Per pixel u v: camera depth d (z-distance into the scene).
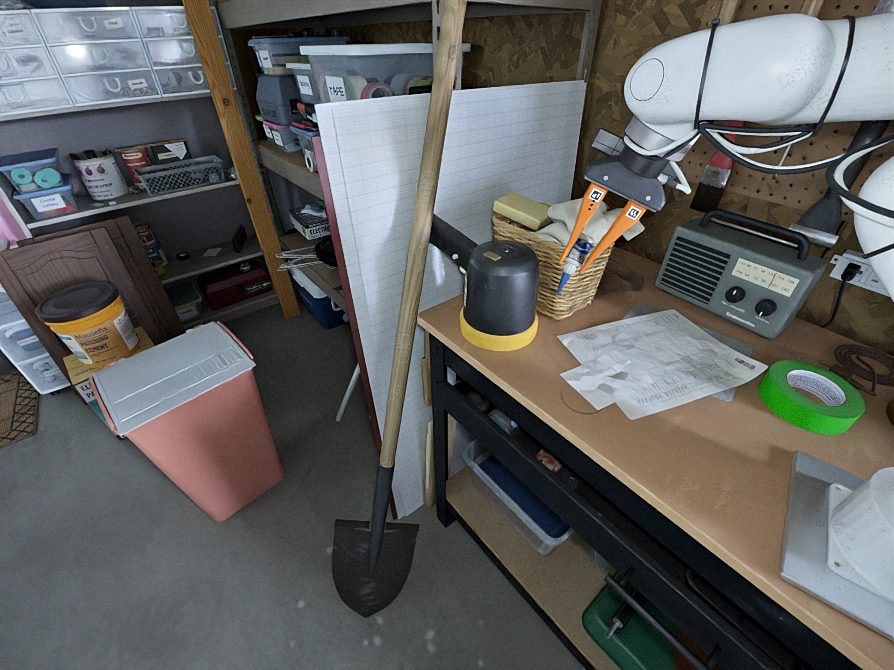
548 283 0.736
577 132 1.001
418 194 0.721
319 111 0.601
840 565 0.394
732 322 0.769
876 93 0.284
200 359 1.064
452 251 0.743
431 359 0.864
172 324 1.898
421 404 1.092
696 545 0.483
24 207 1.575
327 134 0.624
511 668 0.987
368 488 1.400
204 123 1.933
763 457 0.519
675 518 0.464
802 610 0.377
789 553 0.411
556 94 0.895
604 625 0.839
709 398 0.607
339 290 1.700
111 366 1.048
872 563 0.375
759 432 0.553
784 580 0.398
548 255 0.698
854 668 0.376
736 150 0.385
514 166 0.913
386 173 0.716
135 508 1.332
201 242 2.189
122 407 0.929
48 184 1.496
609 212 0.698
